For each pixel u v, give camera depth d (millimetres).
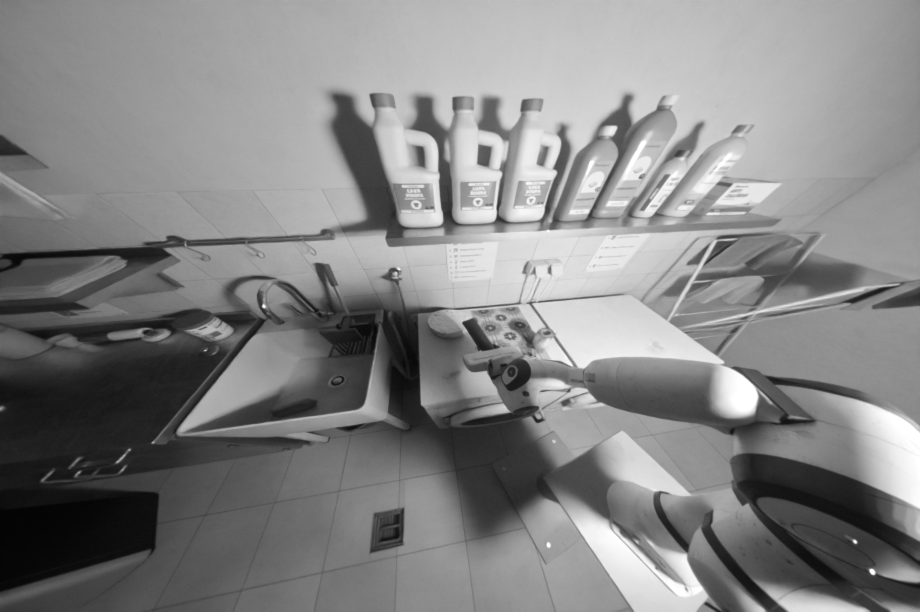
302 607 826
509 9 407
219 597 843
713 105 580
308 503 1062
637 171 559
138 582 871
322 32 399
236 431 669
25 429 614
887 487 160
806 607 246
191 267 753
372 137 533
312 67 430
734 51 499
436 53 438
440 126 534
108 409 660
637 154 527
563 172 668
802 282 1071
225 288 848
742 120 620
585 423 1368
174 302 869
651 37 462
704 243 1035
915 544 140
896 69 572
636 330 1005
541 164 640
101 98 424
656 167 697
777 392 234
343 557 926
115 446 581
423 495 1088
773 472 188
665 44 474
